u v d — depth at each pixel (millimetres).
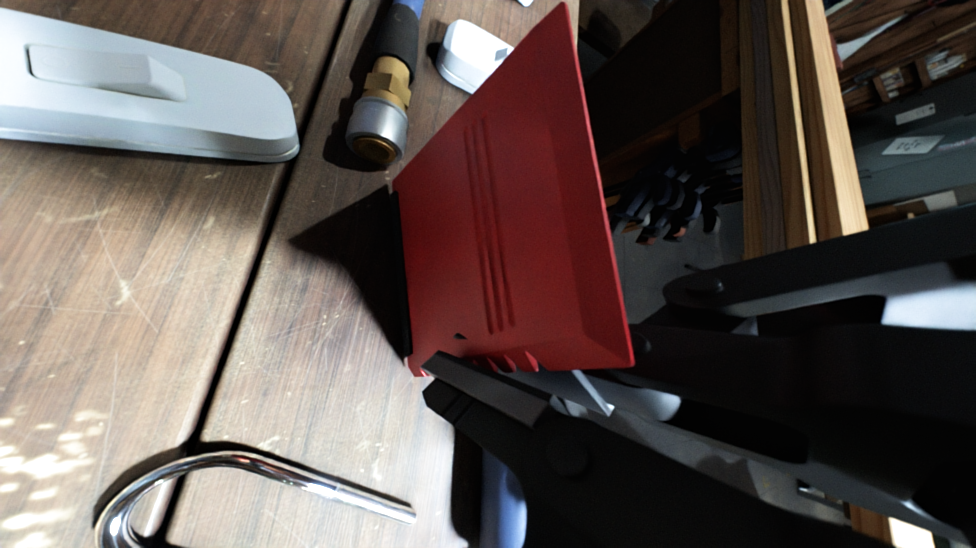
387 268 131
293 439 104
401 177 116
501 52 163
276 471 96
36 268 82
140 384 88
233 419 97
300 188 119
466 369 57
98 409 83
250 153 108
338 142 130
